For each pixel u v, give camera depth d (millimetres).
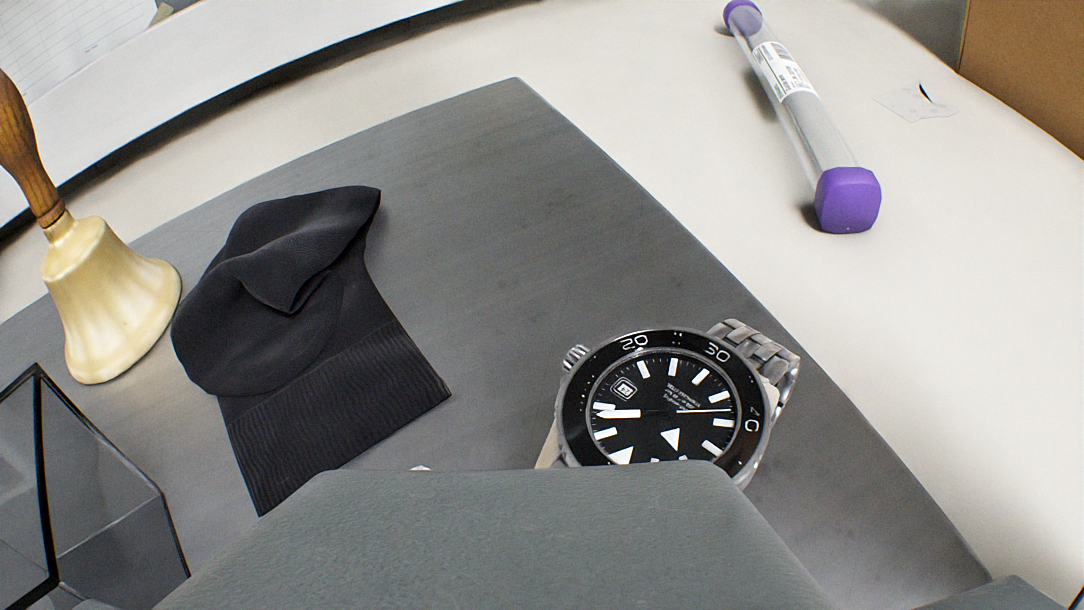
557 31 555
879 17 552
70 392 221
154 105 472
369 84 527
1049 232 301
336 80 550
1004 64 395
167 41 440
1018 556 178
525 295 228
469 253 248
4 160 162
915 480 156
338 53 618
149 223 428
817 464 166
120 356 223
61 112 416
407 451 188
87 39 412
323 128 479
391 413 196
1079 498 184
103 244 216
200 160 487
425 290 236
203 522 173
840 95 428
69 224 204
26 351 248
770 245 320
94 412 211
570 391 119
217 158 482
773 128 399
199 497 180
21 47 368
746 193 352
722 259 317
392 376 206
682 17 557
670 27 539
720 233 331
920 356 257
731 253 319
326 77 561
